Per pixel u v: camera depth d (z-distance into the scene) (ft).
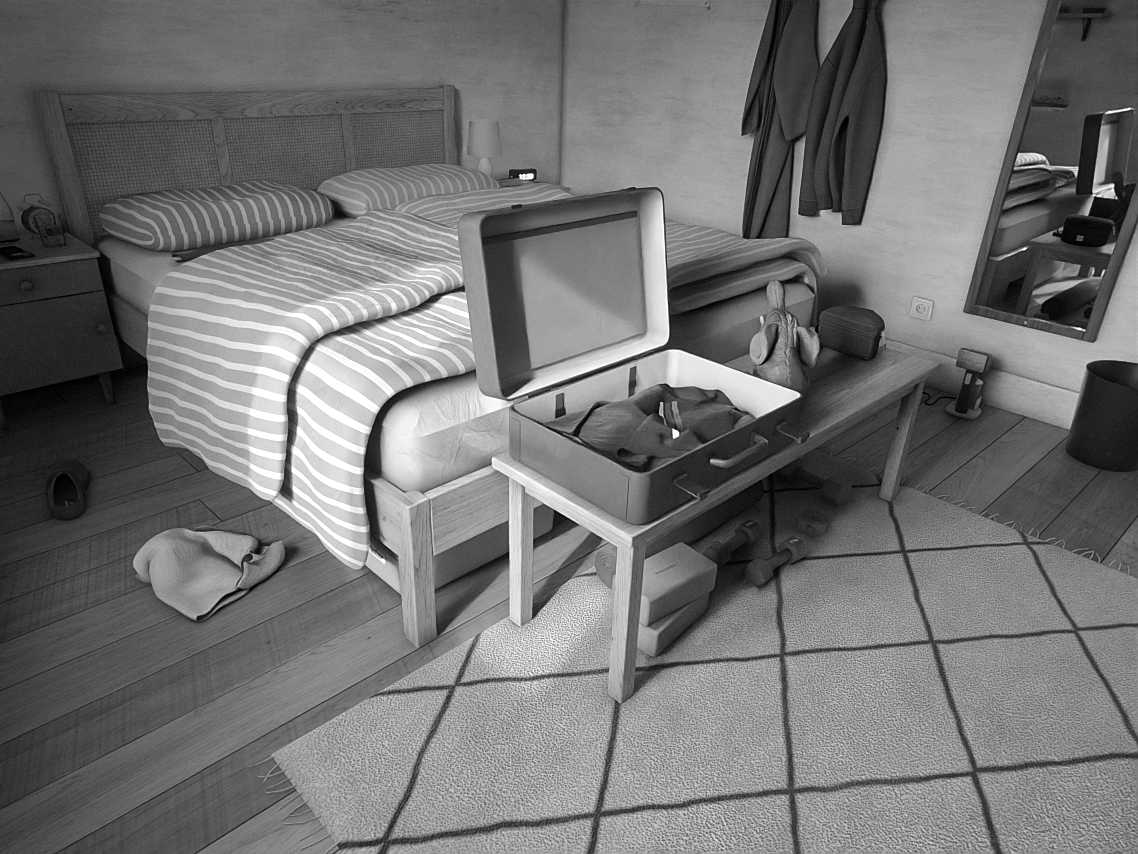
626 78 12.833
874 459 8.795
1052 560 7.166
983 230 9.696
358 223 8.789
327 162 11.198
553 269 5.770
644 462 5.104
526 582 5.988
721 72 11.591
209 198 9.642
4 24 8.485
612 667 5.406
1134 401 8.307
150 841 4.507
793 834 4.635
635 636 5.282
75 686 5.508
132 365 10.428
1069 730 5.416
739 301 7.915
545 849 4.498
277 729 5.216
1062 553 7.270
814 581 6.759
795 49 10.324
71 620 6.094
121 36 9.207
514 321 5.604
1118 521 7.819
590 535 7.296
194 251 8.451
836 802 4.835
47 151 9.087
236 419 6.191
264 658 5.783
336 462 5.551
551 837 4.564
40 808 4.680
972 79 9.325
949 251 10.043
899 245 10.464
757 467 5.546
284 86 10.617
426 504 5.471
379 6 11.148
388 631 6.069
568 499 5.074
